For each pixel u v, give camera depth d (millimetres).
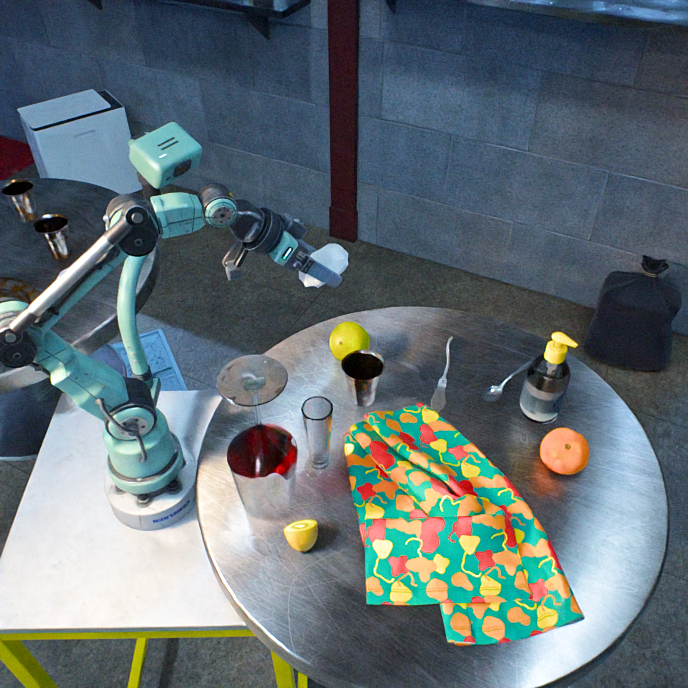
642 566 874
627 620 822
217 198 766
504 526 886
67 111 3095
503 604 836
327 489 962
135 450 943
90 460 1130
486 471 981
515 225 2722
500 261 2863
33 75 3504
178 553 1006
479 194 2710
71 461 1129
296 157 3030
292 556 886
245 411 1069
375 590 850
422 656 792
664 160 2293
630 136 2297
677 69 2101
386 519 907
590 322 2583
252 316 2761
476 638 805
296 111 2876
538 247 2735
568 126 2376
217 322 2734
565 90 2303
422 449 1003
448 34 2371
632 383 2483
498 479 971
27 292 1273
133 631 933
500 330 1208
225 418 1059
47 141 3044
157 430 956
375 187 2928
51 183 1586
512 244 2784
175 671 1740
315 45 2640
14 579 974
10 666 1010
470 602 834
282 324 2725
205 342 2648
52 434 1171
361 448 1011
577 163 2447
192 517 1050
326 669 782
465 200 2757
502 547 883
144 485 979
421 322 1225
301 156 3013
